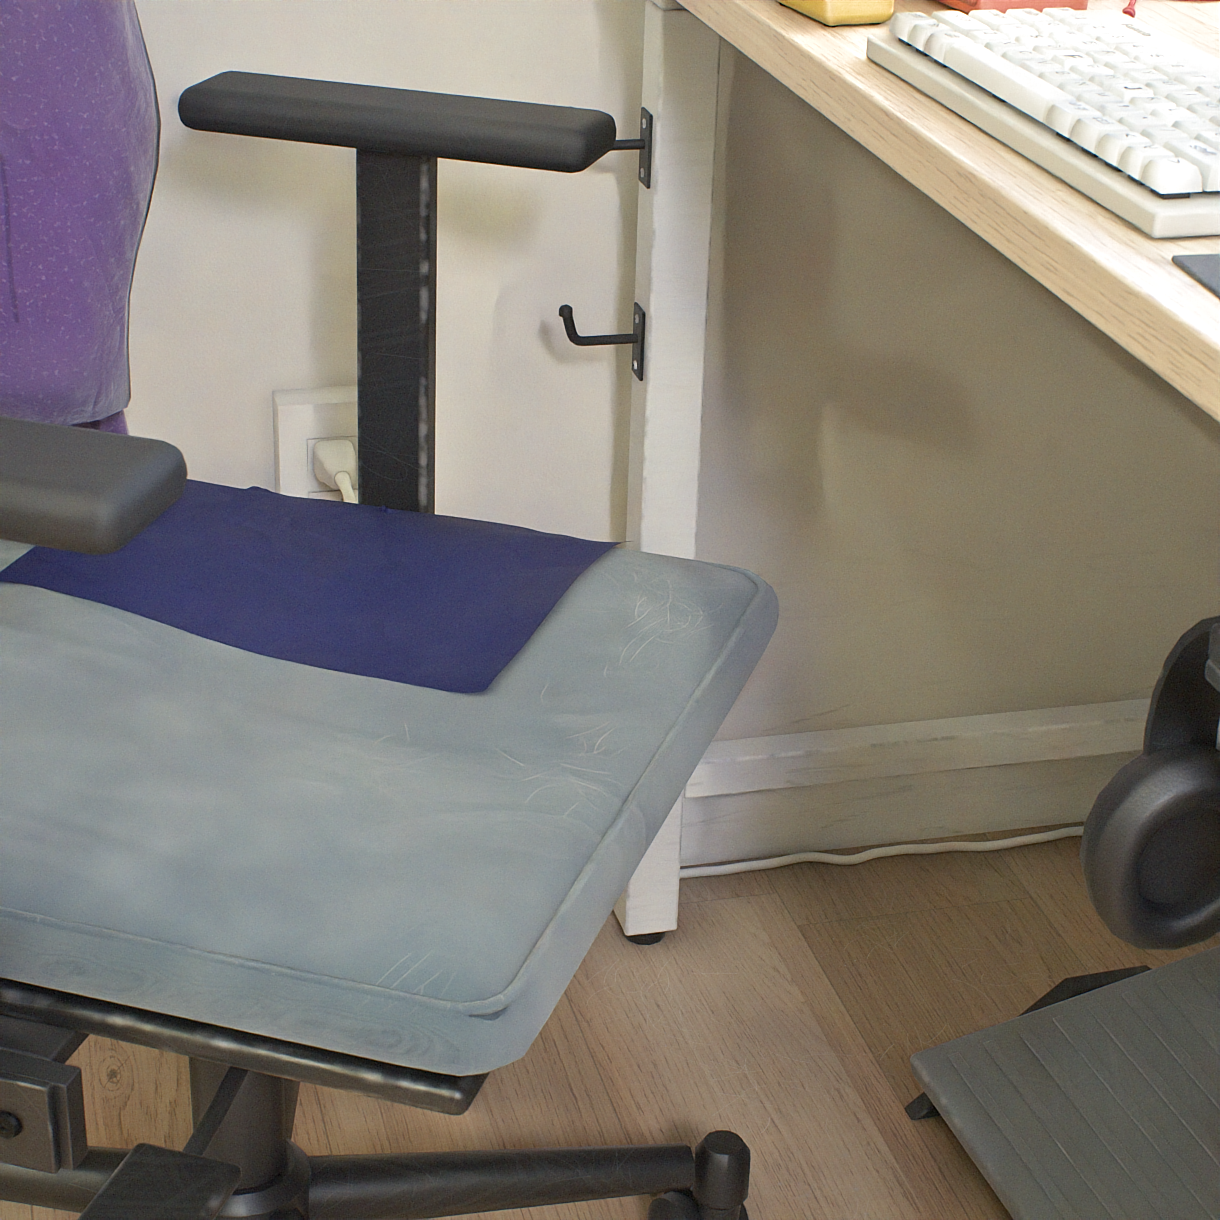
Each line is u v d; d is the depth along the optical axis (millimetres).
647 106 1563
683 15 1519
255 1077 1300
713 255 1723
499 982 992
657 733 1183
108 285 1375
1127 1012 1604
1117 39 1118
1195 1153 1482
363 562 1332
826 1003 1760
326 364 1686
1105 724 1840
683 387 1628
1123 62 1074
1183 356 841
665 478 1653
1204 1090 1525
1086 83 1040
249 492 1412
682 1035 1719
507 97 1637
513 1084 1663
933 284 1776
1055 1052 1582
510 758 1142
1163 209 916
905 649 1904
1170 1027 1584
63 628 1232
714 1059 1695
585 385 1741
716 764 1768
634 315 1627
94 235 1356
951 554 1878
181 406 1672
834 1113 1645
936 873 1923
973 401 1825
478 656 1242
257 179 1618
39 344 1362
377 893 1027
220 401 1678
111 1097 1636
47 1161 1038
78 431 896
